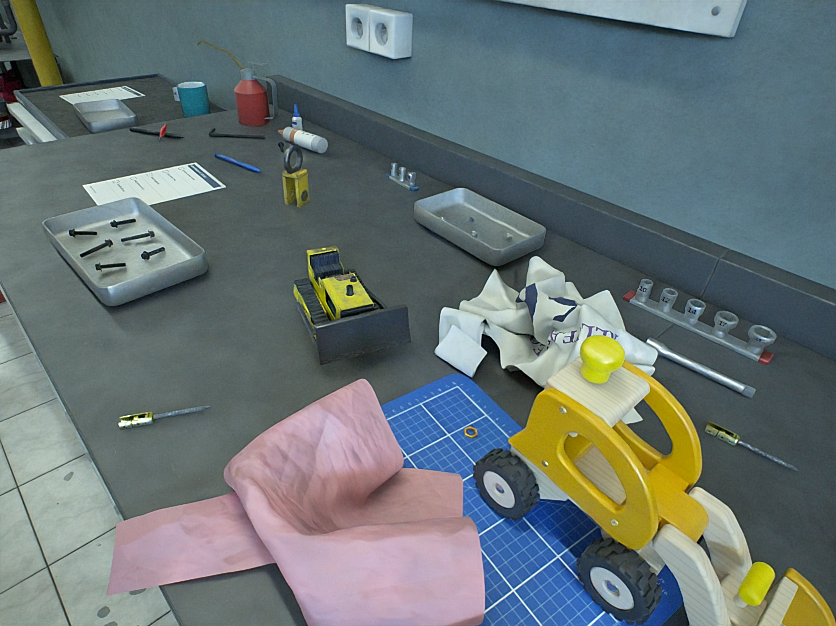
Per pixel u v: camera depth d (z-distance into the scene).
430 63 1.007
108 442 0.504
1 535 1.347
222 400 0.554
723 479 0.503
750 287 0.696
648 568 0.369
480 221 0.897
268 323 0.662
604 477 0.409
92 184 0.965
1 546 1.324
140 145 1.136
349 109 1.184
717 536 0.377
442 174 1.041
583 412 0.358
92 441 0.504
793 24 0.592
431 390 0.577
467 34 0.919
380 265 0.787
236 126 1.266
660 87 0.720
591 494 0.378
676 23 0.645
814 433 0.557
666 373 0.622
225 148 1.145
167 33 1.838
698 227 0.755
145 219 0.844
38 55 2.705
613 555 0.376
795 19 0.589
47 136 1.444
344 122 1.213
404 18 0.983
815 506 0.484
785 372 0.634
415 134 1.066
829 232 0.642
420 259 0.806
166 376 0.579
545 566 0.423
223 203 0.929
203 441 0.510
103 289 0.641
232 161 1.069
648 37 0.708
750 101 0.650
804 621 0.377
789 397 0.599
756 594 0.336
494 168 0.939
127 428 0.519
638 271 0.808
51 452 1.557
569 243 0.870
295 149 0.889
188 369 0.589
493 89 0.923
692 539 0.360
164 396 0.555
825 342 0.655
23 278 0.716
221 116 1.323
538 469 0.426
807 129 0.619
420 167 1.081
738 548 0.369
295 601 0.395
